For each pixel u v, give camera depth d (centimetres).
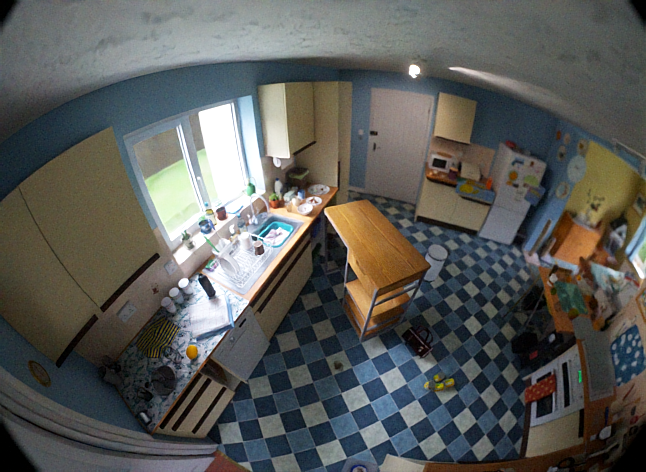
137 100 79.4
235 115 180.2
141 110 84.4
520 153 217.6
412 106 304.4
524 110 212.5
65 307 41.6
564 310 97.3
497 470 31.9
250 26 53.9
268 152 207.0
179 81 100.1
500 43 39.0
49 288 34.6
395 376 163.8
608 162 133.6
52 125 36.2
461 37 49.0
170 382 82.4
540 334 157.6
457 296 230.4
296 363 179.2
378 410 138.6
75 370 40.6
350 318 213.4
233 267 143.5
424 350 169.6
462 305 218.8
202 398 100.7
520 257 270.1
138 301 106.1
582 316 84.7
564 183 188.0
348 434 122.5
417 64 89.0
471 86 240.2
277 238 209.8
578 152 152.0
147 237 86.6
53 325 33.2
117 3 11.1
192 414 90.2
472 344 176.1
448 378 152.3
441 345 182.9
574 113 78.7
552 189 212.1
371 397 149.5
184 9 26.5
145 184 115.4
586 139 134.9
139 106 82.2
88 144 47.1
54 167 34.3
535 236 260.0
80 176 47.2
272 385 159.8
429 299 232.0
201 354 102.2
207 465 82.7
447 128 274.4
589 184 180.9
